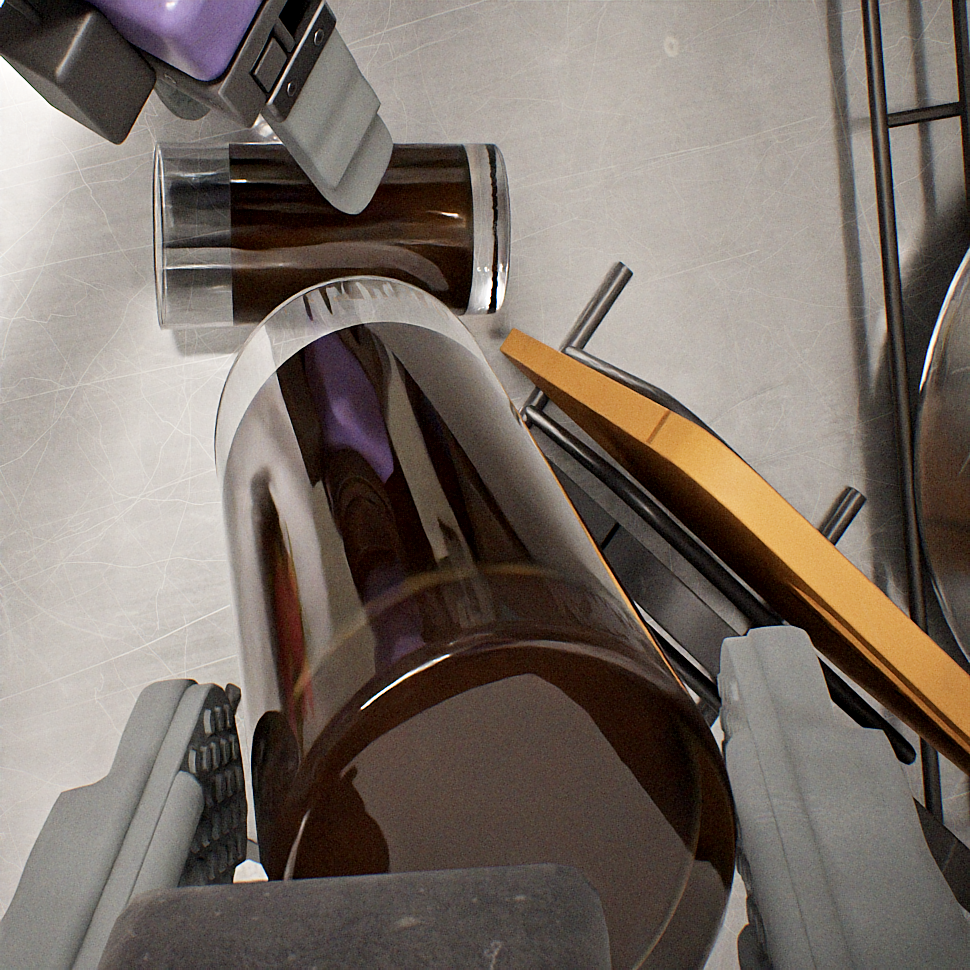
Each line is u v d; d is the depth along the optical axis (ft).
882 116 1.837
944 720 1.101
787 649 0.524
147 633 1.898
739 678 0.516
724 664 0.556
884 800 0.436
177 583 1.895
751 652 0.530
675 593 0.978
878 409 1.952
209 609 1.902
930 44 1.906
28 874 0.474
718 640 0.972
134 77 1.222
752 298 1.921
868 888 0.400
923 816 0.998
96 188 1.833
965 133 1.854
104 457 1.869
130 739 0.545
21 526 1.870
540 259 1.891
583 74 1.871
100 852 0.475
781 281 1.922
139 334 1.857
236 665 1.913
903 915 0.388
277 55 1.215
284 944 0.257
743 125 1.896
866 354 1.943
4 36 1.180
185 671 1.908
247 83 1.191
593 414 1.365
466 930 0.253
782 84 1.895
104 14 1.162
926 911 0.389
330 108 1.320
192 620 1.902
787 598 1.411
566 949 0.245
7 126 1.816
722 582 1.433
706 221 1.905
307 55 1.247
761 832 0.438
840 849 0.418
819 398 1.943
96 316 1.850
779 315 1.927
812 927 0.394
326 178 1.365
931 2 1.900
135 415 1.867
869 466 1.959
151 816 0.495
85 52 1.159
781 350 1.932
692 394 1.928
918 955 0.374
